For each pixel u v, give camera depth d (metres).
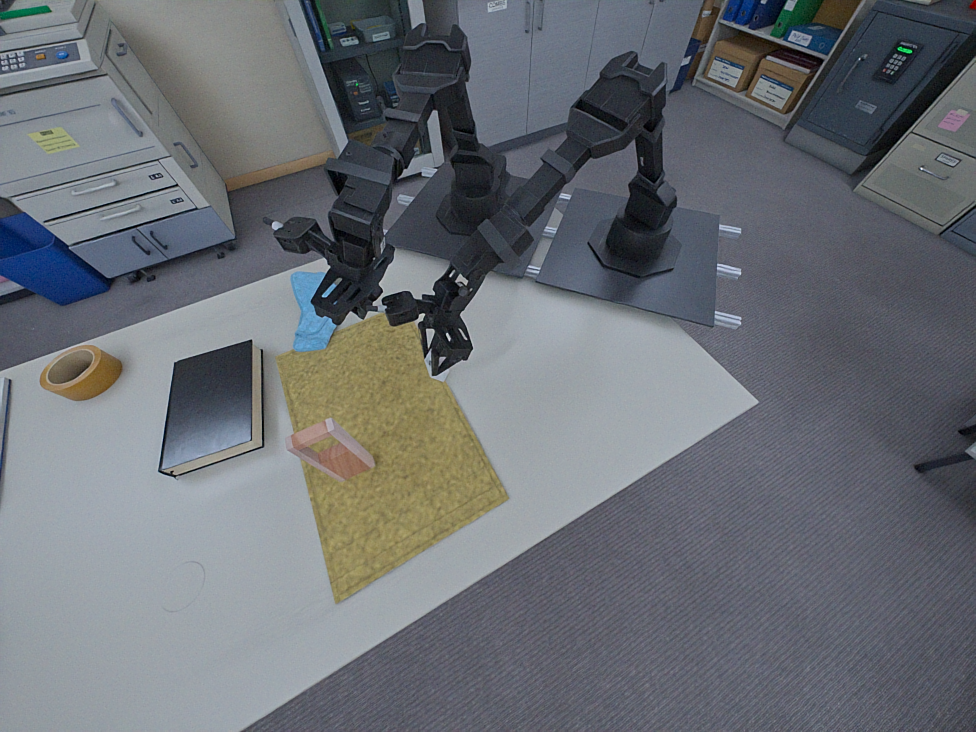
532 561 1.158
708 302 0.754
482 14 1.822
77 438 0.656
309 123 2.314
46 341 1.717
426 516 0.562
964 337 1.576
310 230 0.466
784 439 1.351
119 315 1.794
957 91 1.687
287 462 0.620
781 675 0.991
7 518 0.583
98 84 1.323
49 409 0.690
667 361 0.708
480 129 2.272
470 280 0.524
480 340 0.750
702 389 0.673
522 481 0.591
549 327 0.763
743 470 1.294
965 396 1.424
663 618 1.067
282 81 2.098
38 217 1.513
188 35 1.797
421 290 0.833
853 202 2.112
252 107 2.120
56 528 0.572
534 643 1.044
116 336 0.785
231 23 1.836
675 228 0.887
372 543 0.543
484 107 2.180
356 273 0.475
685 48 2.553
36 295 1.889
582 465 0.602
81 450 0.643
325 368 0.718
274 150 2.332
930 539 1.158
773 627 1.048
